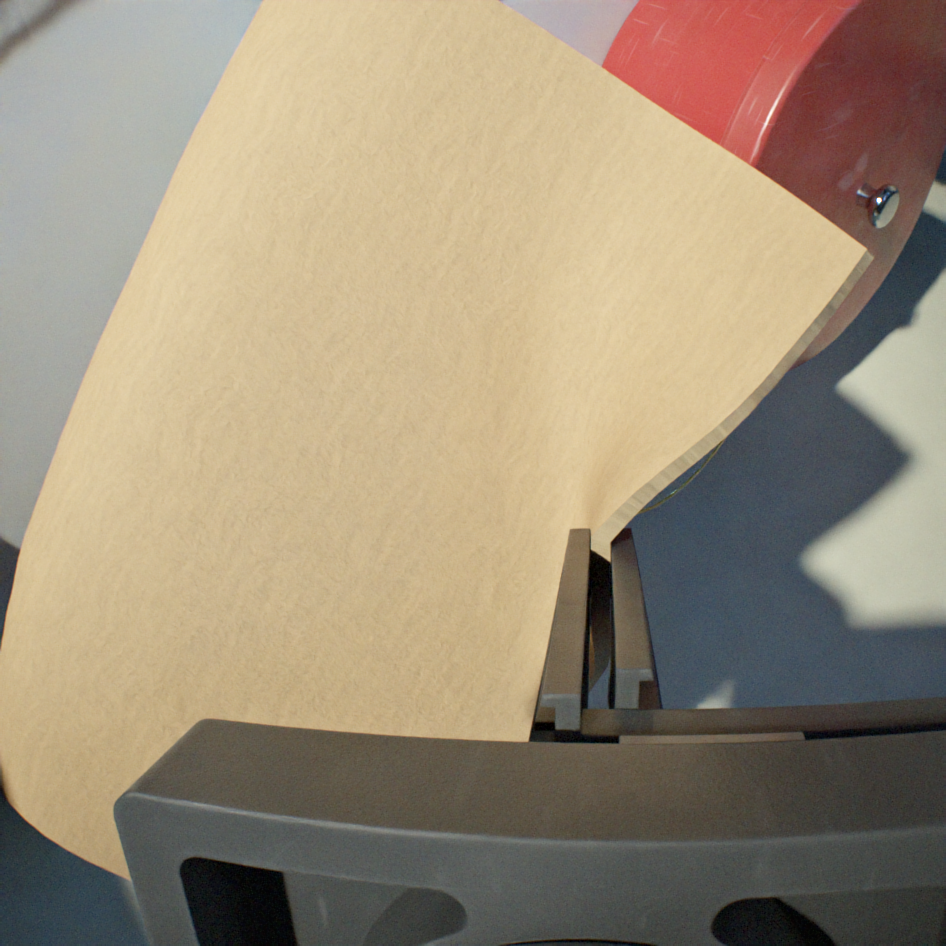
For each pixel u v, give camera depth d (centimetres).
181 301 15.1
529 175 15.5
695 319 14.4
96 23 17.8
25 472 24.9
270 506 15.9
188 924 7.5
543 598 17.4
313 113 14.8
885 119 28.1
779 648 35.2
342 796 7.3
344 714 16.9
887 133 28.8
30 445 24.5
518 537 17.3
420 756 8.0
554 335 16.6
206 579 15.7
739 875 6.1
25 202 19.7
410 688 17.1
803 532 39.5
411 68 14.6
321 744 8.3
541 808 6.9
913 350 48.3
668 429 14.3
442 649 17.2
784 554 38.8
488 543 17.2
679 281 14.8
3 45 16.7
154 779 7.5
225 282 15.1
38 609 15.6
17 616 15.9
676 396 14.4
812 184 27.5
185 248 15.1
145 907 7.6
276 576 16.1
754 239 13.6
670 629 36.7
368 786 7.4
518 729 17.7
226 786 7.4
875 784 6.6
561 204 15.7
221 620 15.9
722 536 40.0
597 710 9.5
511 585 17.4
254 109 14.9
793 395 46.4
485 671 17.4
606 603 15.7
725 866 6.1
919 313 50.9
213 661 16.0
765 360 13.1
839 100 25.3
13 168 18.9
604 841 6.3
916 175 33.3
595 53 28.7
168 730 16.0
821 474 42.0
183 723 16.0
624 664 9.6
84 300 22.8
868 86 25.9
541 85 14.9
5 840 31.5
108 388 15.4
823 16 22.8
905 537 38.5
